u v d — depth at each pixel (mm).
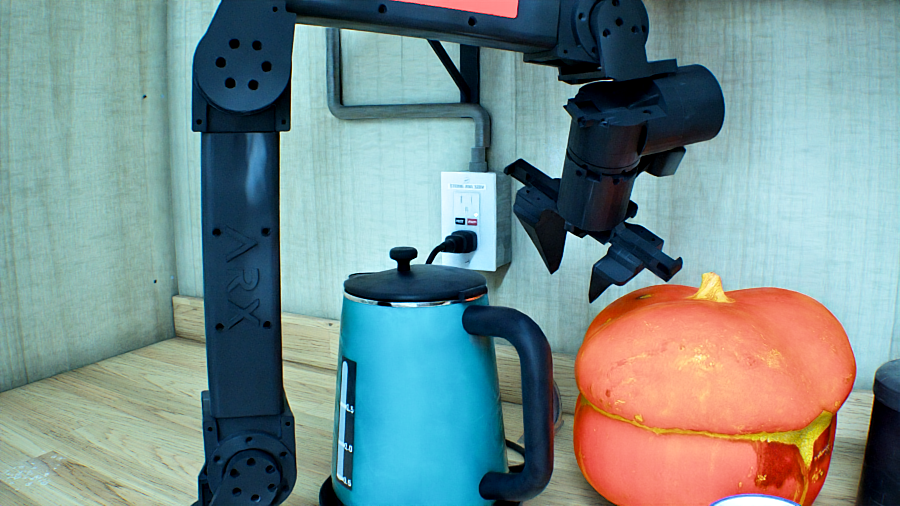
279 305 474
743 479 524
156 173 1159
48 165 979
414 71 939
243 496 468
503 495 581
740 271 785
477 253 878
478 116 885
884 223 703
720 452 526
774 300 599
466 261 885
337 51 977
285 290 1099
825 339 556
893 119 682
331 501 648
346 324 601
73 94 1004
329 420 873
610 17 500
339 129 1008
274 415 483
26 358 963
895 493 547
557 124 861
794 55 722
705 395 515
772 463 524
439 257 964
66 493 662
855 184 712
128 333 1129
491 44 515
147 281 1159
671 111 531
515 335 551
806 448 545
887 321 714
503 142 897
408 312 570
